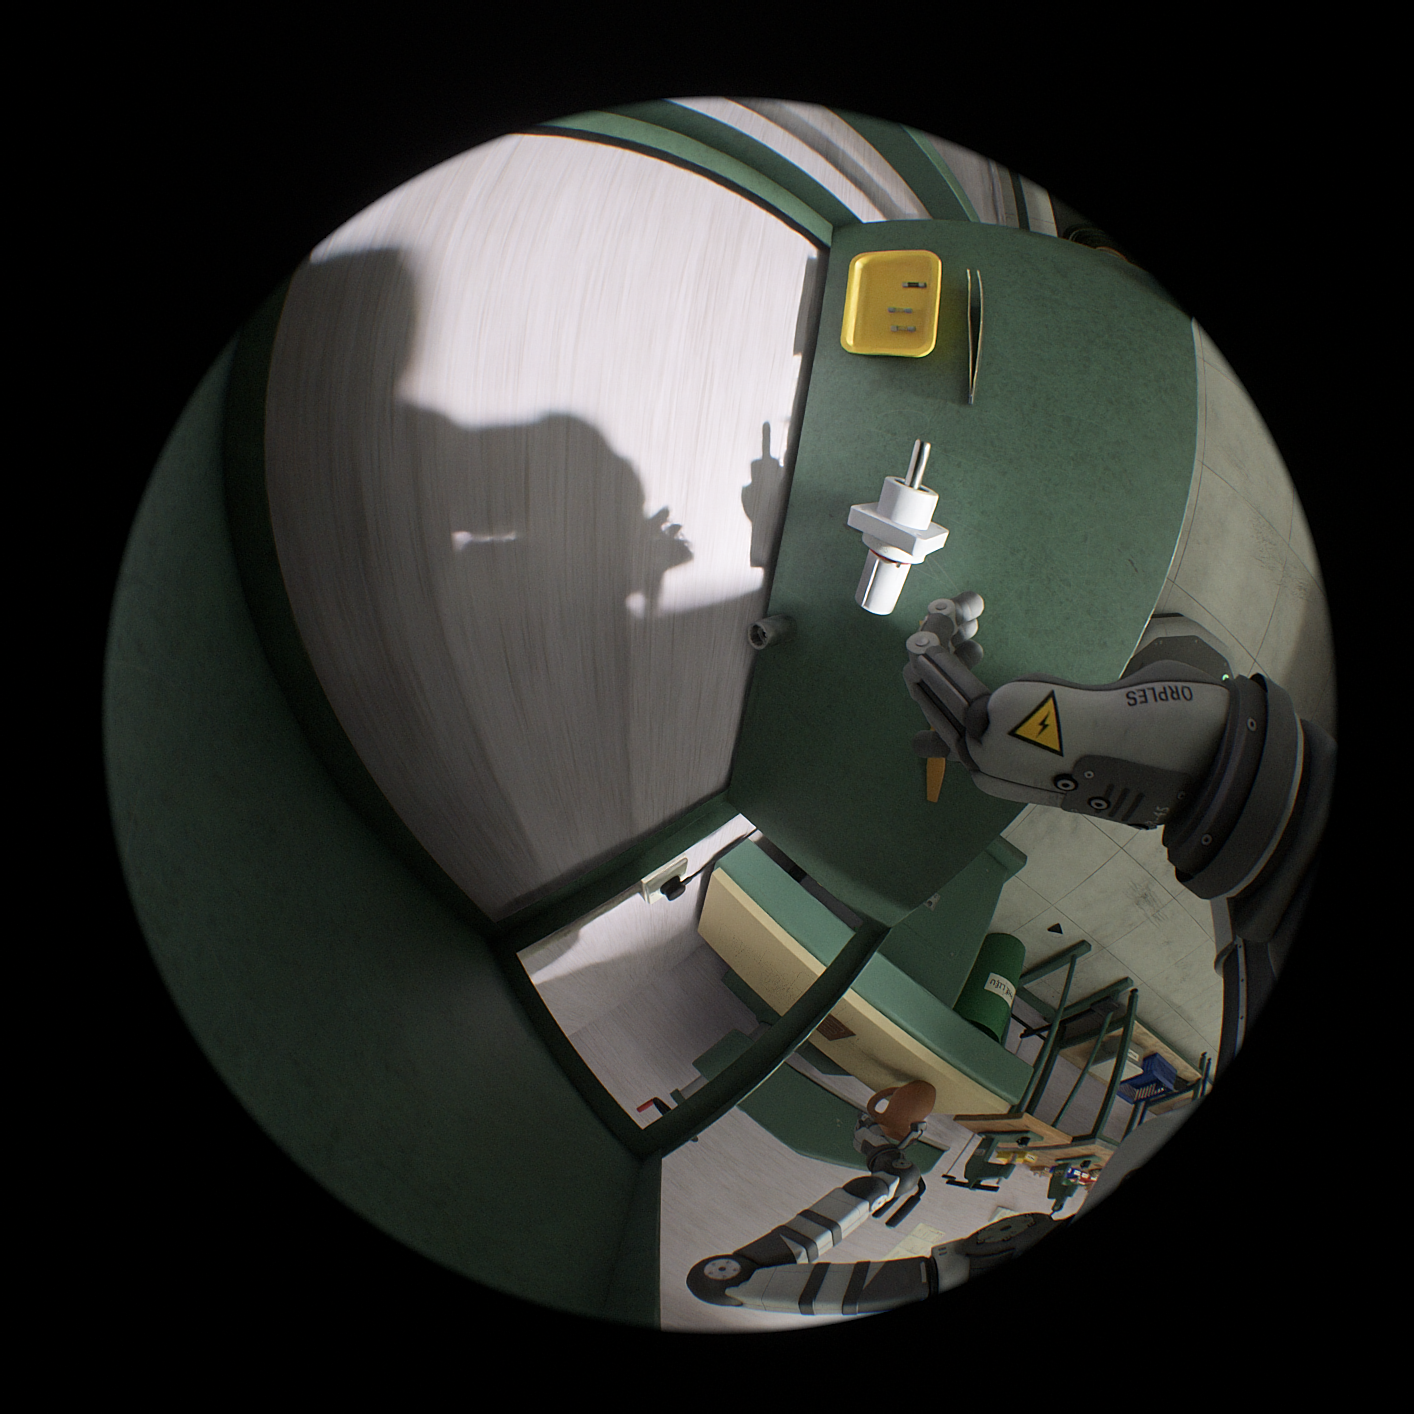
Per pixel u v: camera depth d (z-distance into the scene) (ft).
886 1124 1.103
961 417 0.542
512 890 1.162
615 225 0.234
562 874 1.338
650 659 1.076
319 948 0.208
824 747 1.282
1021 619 0.650
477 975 0.756
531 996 0.985
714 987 3.983
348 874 0.390
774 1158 2.050
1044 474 0.467
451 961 0.645
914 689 0.423
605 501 0.701
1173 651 1.194
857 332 0.564
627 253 0.307
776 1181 1.757
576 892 1.389
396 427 0.317
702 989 3.943
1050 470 0.451
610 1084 2.718
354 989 0.229
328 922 0.261
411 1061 0.230
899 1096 1.287
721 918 2.560
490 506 0.537
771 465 0.946
